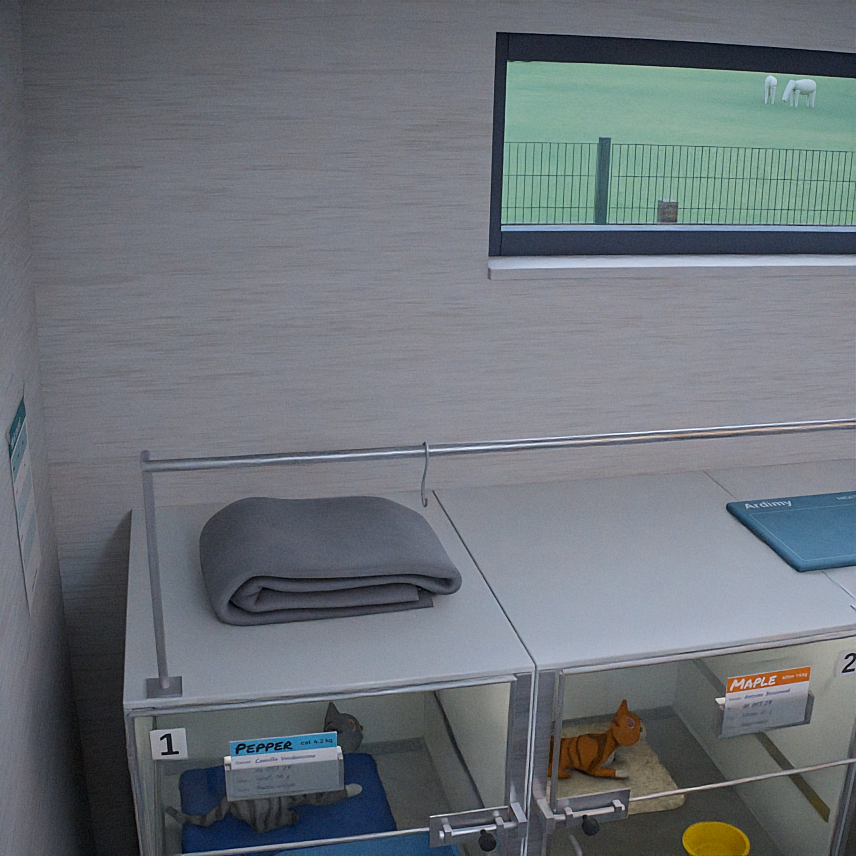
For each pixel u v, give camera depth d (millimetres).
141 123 1970
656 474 2440
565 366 2316
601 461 2403
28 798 1547
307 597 1779
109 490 2158
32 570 1786
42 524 1963
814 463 2528
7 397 1638
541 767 1741
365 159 2090
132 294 2058
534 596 1891
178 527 2102
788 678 1770
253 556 1768
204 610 1802
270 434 2205
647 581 1953
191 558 1980
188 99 1978
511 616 1823
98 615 2229
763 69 2338
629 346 2338
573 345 2306
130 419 2127
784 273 2355
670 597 1898
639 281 2300
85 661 2251
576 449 2379
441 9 2039
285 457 1448
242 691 1581
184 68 1959
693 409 2421
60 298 2026
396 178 2115
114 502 2167
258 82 1999
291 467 2236
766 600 1891
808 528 2142
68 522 2156
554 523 2180
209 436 2176
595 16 2112
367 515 1982
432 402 2268
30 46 1881
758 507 2237
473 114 2114
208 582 1796
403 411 2259
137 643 1692
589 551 2064
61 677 2069
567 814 1729
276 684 1603
